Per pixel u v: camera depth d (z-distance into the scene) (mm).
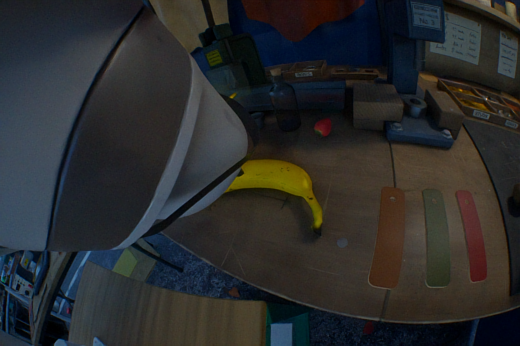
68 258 380
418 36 110
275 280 135
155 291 156
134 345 102
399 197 144
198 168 56
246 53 364
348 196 171
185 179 54
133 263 903
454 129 147
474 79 222
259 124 309
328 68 476
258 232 175
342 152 216
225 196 225
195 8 455
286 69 560
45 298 209
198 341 109
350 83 359
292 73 456
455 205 109
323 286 119
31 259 301
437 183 135
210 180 66
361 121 227
